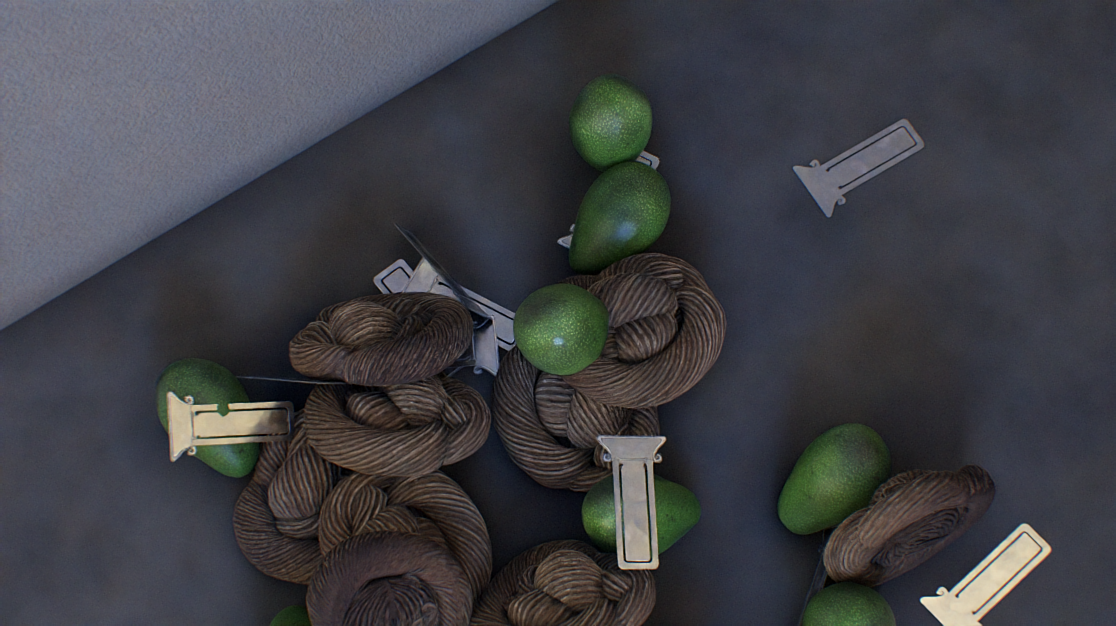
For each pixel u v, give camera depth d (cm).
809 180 195.8
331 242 194.0
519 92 198.8
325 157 196.7
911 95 198.7
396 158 196.6
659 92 198.7
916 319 191.7
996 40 200.5
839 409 189.0
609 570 176.3
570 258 190.8
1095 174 196.1
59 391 189.5
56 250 185.9
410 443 177.8
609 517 178.0
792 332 191.3
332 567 170.9
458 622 176.9
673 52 200.1
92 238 187.8
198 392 182.1
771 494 186.5
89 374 190.0
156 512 186.0
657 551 176.9
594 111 187.8
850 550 174.1
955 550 184.9
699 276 187.8
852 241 194.0
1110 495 186.5
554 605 174.6
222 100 182.0
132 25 165.7
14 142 169.2
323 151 196.9
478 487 186.8
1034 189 195.7
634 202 187.7
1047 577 184.2
